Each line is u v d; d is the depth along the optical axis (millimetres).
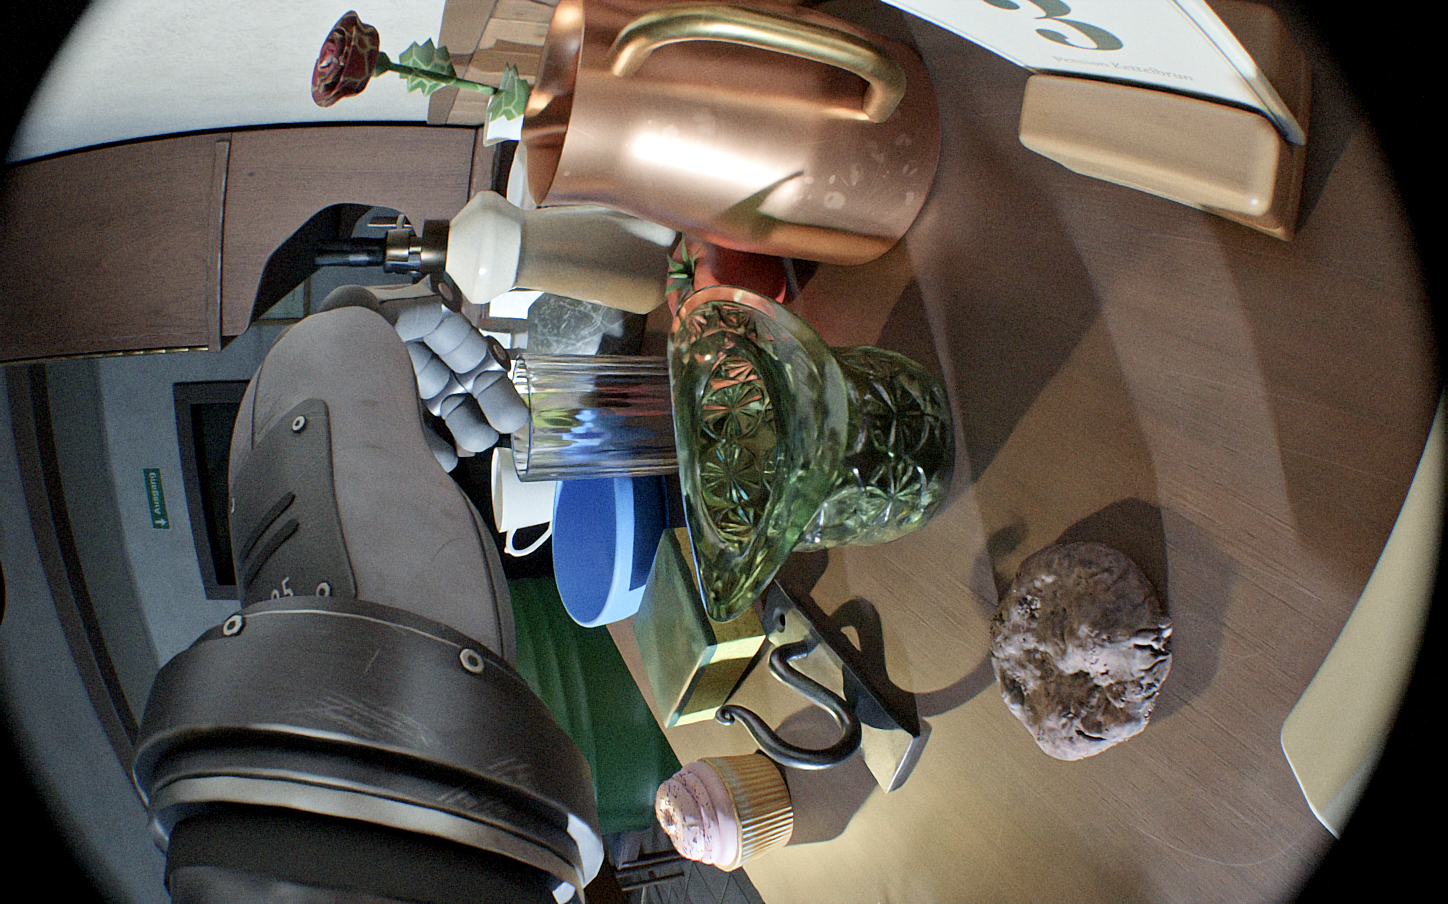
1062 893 147
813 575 281
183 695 51
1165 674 128
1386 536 77
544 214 375
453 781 58
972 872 184
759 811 285
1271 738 98
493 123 366
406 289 145
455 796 57
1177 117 96
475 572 91
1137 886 123
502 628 91
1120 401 148
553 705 1105
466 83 244
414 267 1568
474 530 96
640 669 489
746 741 337
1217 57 69
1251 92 75
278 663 56
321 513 86
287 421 97
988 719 187
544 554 3411
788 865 295
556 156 227
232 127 770
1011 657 168
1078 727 141
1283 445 104
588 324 455
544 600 1263
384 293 133
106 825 1480
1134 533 144
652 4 171
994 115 177
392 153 870
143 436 2199
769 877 312
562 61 215
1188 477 129
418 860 51
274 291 1225
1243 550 113
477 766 58
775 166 186
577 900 74
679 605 326
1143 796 130
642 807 1172
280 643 58
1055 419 168
